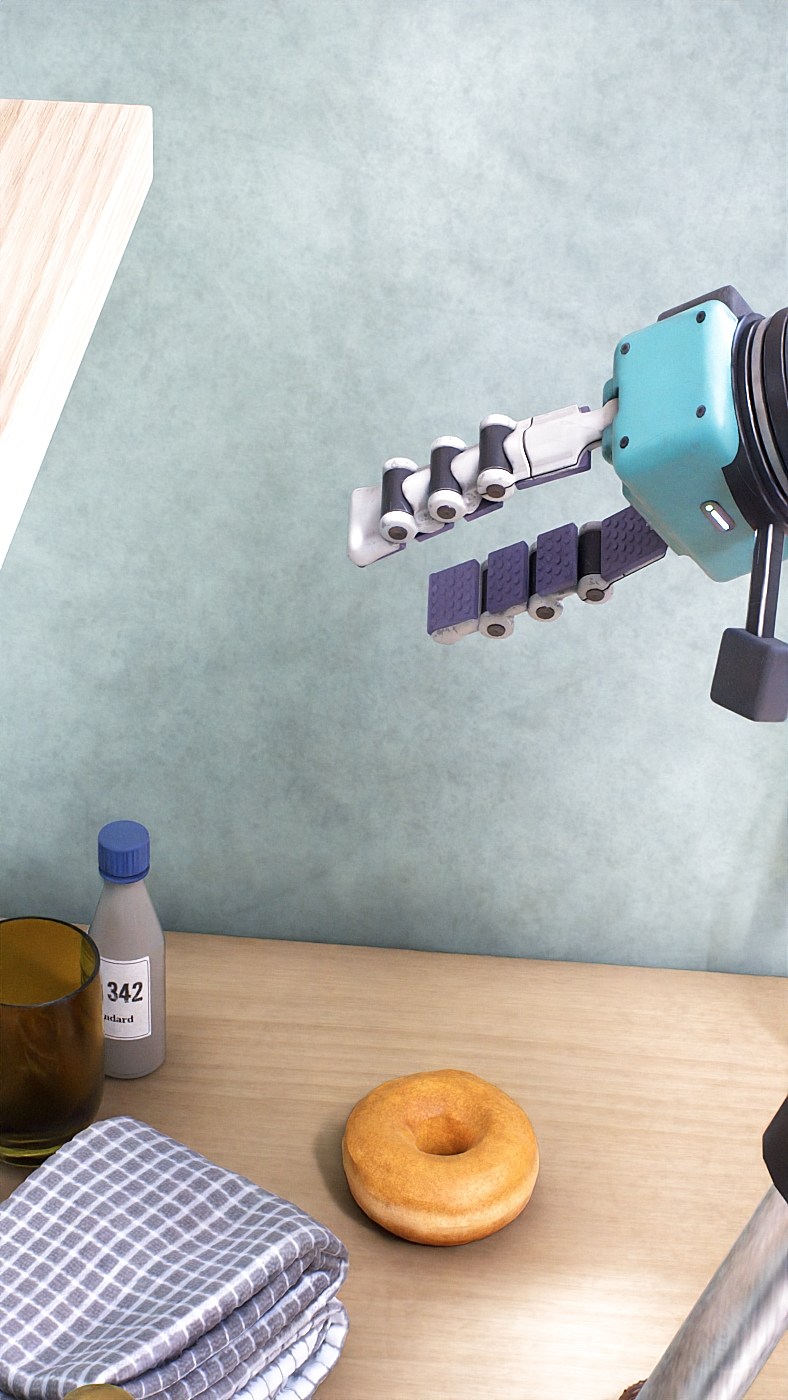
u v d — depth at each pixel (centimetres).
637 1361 158.9
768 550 123.9
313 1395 156.2
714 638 180.0
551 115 170.3
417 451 177.5
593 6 168.0
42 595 182.3
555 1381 157.6
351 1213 167.8
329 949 187.5
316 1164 171.1
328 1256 154.8
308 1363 156.4
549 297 173.8
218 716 184.1
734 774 182.8
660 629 180.1
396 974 185.6
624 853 185.1
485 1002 183.6
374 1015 182.3
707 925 186.3
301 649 182.2
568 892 186.2
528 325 174.5
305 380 176.6
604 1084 177.6
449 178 171.9
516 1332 160.5
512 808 184.6
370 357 175.8
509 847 185.5
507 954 187.9
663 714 181.8
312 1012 182.3
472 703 182.5
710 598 179.2
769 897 185.3
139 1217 154.7
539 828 184.9
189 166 172.8
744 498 123.3
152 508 179.9
